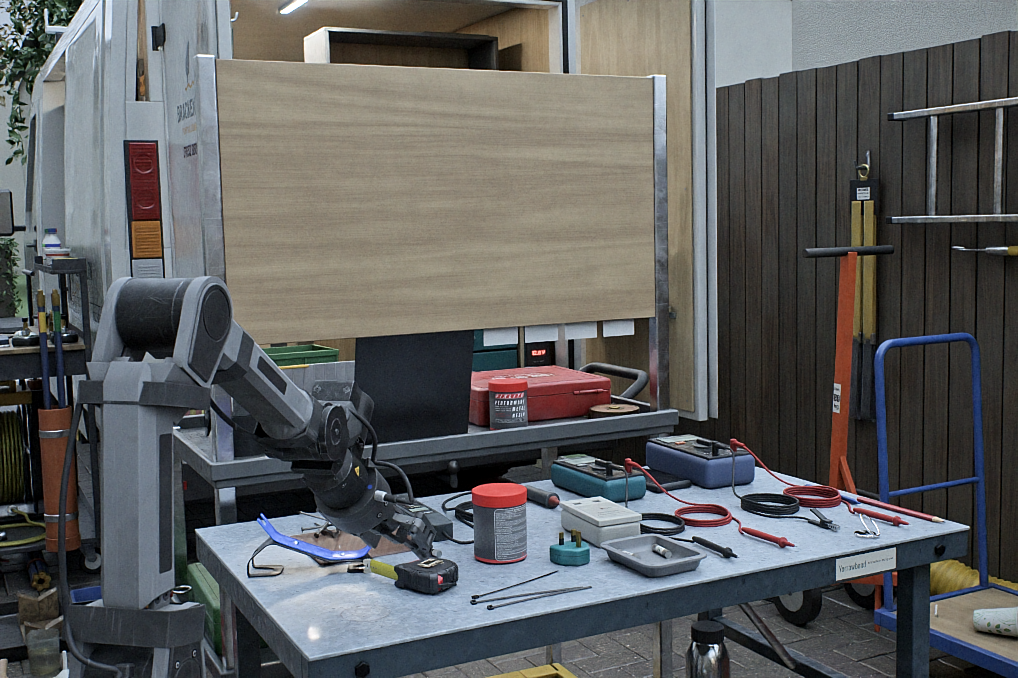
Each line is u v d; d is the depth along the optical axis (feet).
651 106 7.107
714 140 12.432
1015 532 11.508
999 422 11.598
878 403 10.255
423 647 4.199
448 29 18.405
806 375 14.145
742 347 15.248
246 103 5.972
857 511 5.685
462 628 4.255
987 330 11.658
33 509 15.051
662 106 7.128
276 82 6.035
